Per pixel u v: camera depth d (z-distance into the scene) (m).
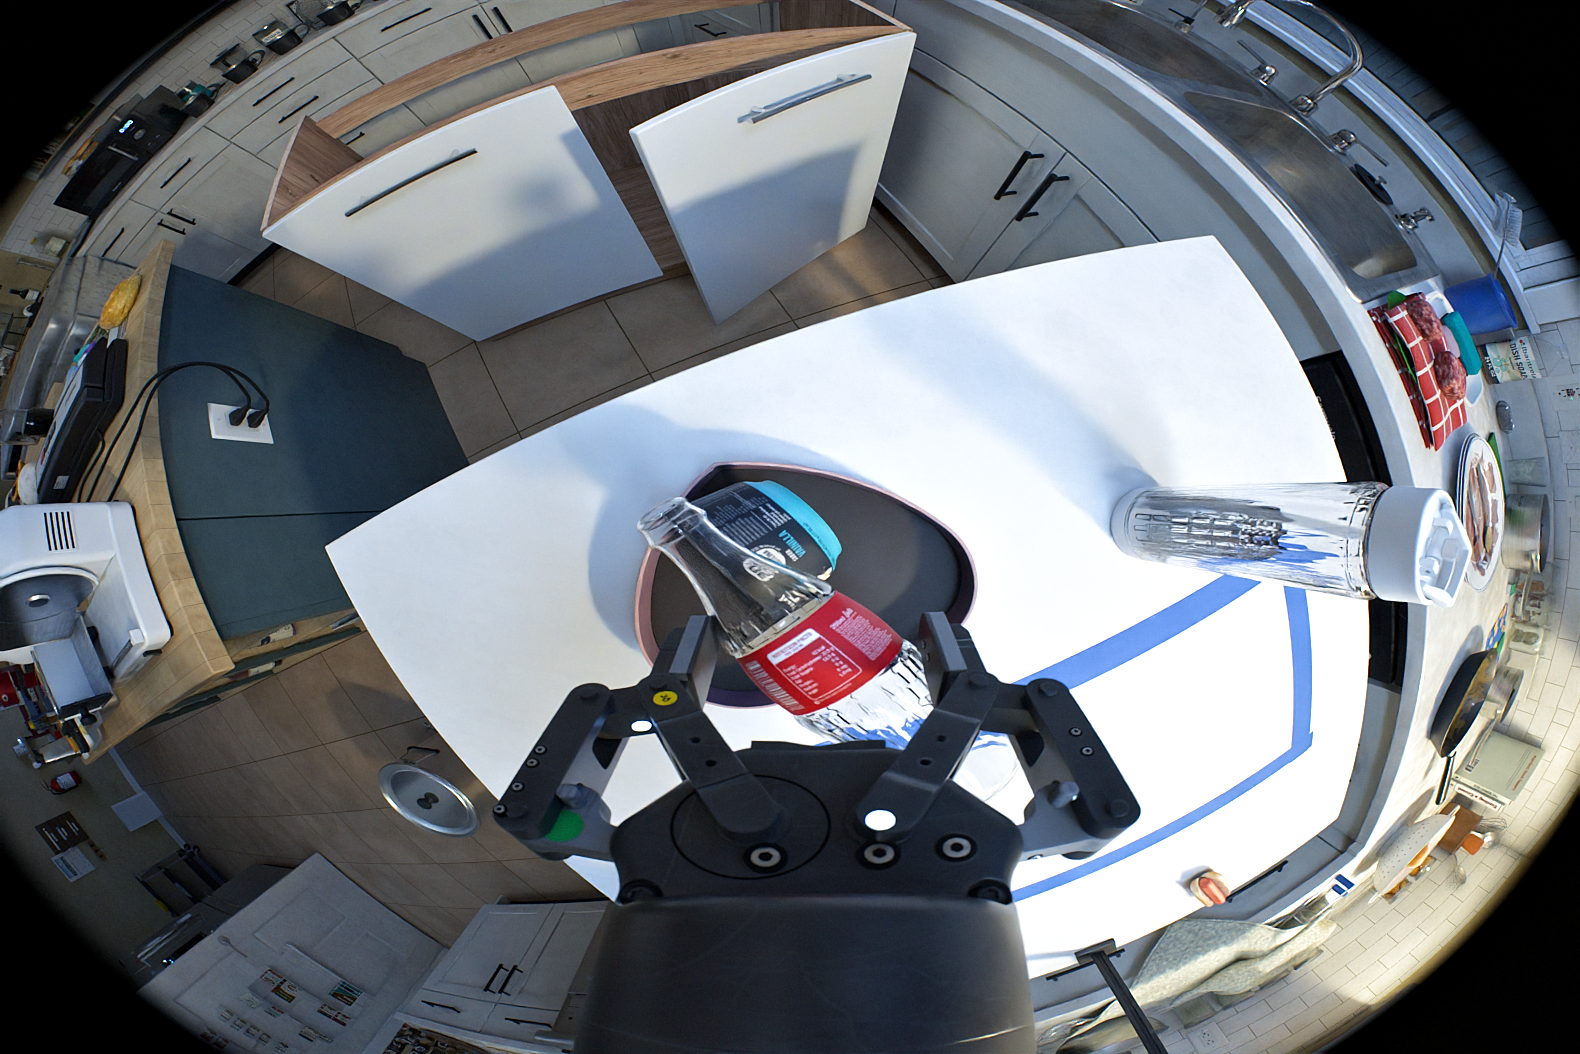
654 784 0.365
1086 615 0.345
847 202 0.862
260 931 0.673
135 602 0.282
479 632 0.360
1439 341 0.212
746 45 0.367
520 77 0.892
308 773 1.347
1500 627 0.270
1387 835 0.307
